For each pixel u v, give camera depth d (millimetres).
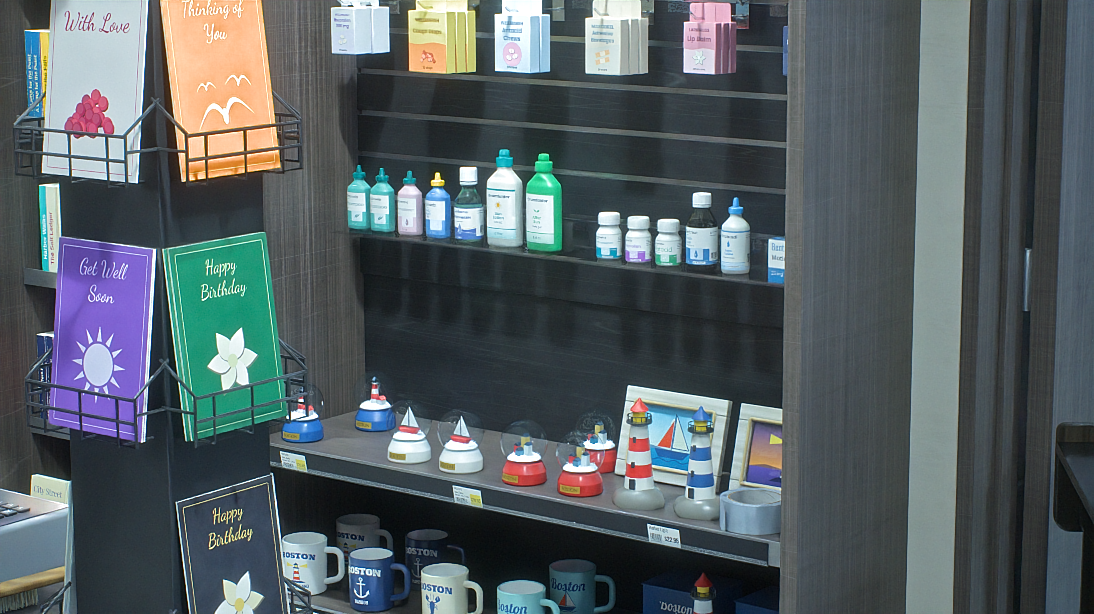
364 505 4432
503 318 4167
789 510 3460
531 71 3877
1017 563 4177
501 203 4005
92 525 2244
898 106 3563
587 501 3744
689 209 3880
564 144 4017
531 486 3836
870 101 3493
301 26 4152
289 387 2221
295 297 4216
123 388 2157
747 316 3842
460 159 4163
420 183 4228
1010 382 3696
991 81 3557
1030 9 3637
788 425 3438
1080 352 3809
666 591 3856
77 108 2145
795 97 3348
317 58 4195
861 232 3514
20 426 4626
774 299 3805
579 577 3985
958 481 3672
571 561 4059
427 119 4206
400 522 4393
